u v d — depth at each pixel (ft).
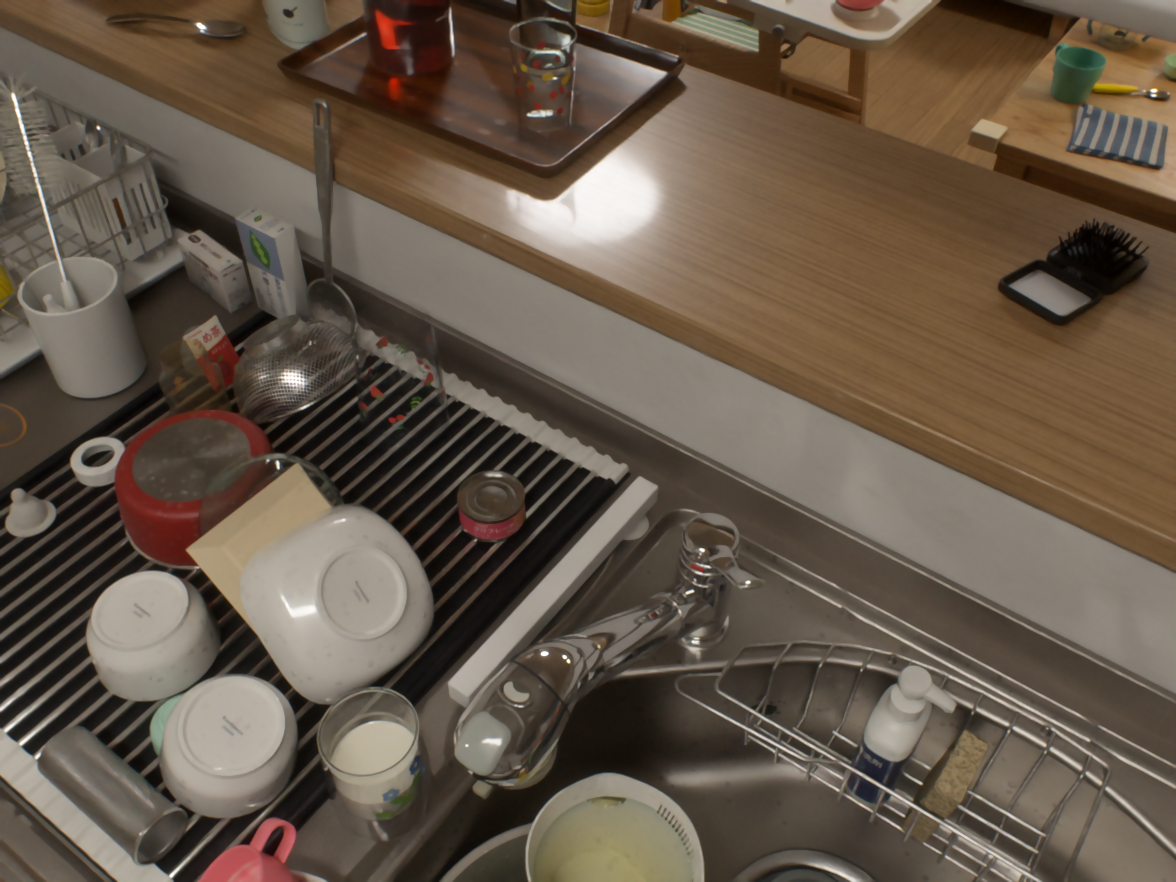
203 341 3.963
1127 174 6.031
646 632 2.896
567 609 3.408
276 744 2.809
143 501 3.335
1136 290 3.323
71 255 4.450
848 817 3.605
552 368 3.862
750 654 3.362
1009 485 2.857
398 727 2.905
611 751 3.614
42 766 2.866
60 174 4.308
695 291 3.291
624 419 3.750
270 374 3.669
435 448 3.861
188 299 4.415
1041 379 3.045
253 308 4.382
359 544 3.105
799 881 3.429
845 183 3.699
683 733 3.585
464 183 3.669
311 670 2.999
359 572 3.079
